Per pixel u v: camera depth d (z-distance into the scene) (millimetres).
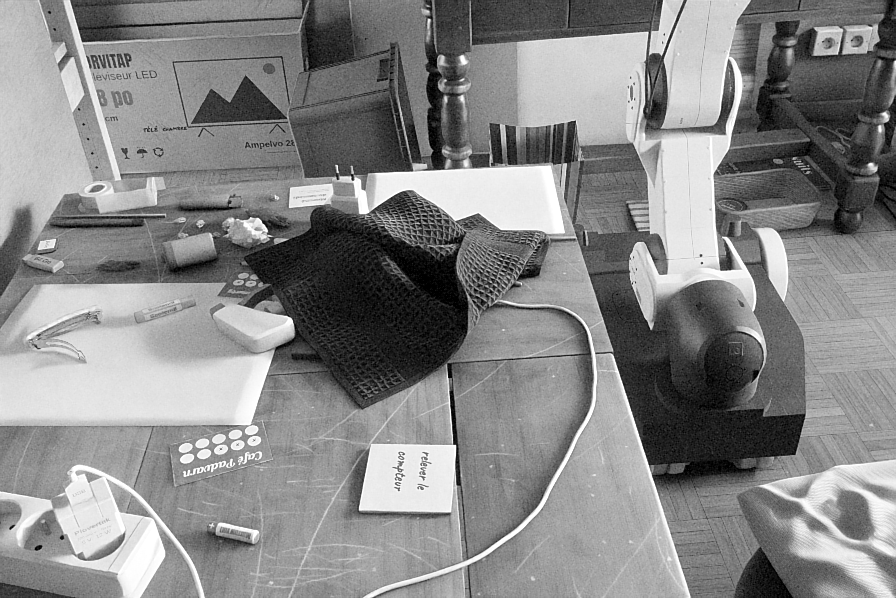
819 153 2480
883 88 2148
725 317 1541
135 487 774
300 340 918
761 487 1041
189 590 684
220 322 930
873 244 2350
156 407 857
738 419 1606
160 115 2764
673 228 1744
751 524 1017
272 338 909
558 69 2773
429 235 988
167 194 1208
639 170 2741
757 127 2845
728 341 1520
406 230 980
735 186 2525
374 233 965
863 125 2229
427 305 912
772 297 1896
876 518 985
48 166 1306
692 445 1638
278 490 764
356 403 849
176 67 2676
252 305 963
